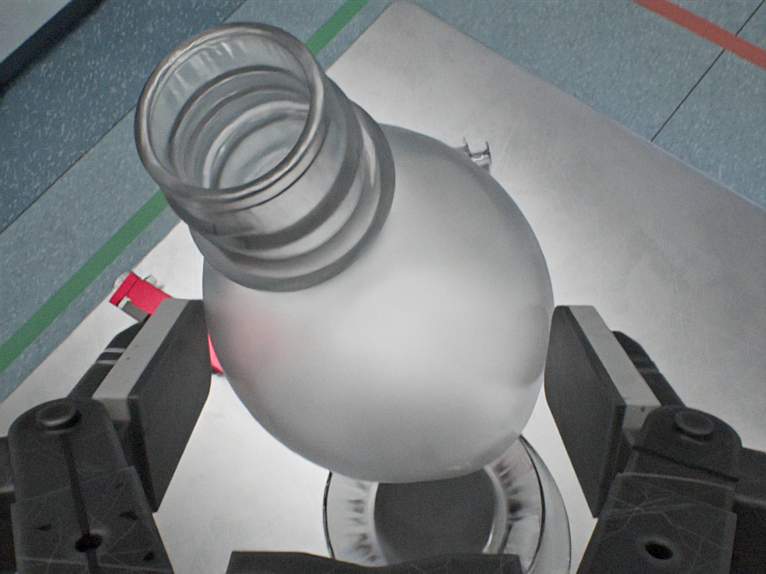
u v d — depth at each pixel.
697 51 1.608
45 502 0.067
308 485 0.463
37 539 0.062
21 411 0.499
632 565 0.061
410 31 0.588
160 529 0.462
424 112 0.558
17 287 1.546
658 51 1.617
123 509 0.066
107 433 0.085
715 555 0.062
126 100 1.701
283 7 1.761
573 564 0.433
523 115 0.549
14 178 1.649
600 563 0.061
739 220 0.503
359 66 0.580
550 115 0.547
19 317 1.520
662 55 1.613
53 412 0.086
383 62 0.579
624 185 0.520
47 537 0.062
